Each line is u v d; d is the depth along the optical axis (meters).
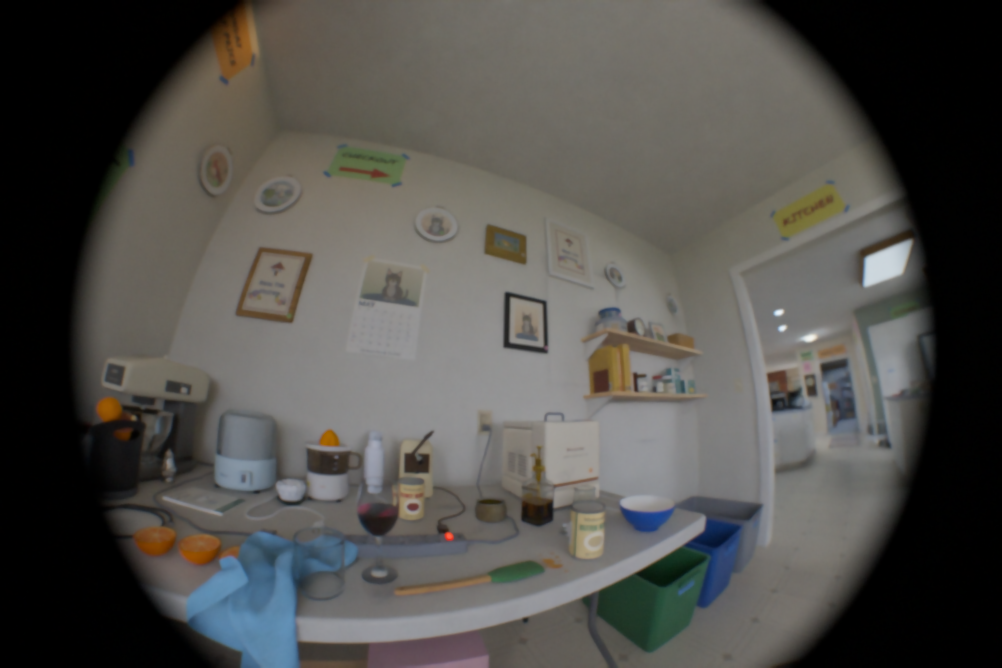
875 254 1.250
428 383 1.096
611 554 0.431
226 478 0.481
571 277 1.558
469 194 1.438
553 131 1.234
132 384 0.322
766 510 1.138
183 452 0.496
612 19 0.607
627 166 1.407
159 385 0.412
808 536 0.949
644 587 0.709
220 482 0.472
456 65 0.868
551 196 1.736
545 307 1.415
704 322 1.897
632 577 0.773
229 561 0.200
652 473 1.499
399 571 0.359
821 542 0.823
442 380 1.123
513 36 0.734
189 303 0.710
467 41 0.755
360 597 0.267
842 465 1.868
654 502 0.597
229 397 0.735
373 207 1.175
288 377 0.862
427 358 1.120
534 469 0.683
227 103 0.558
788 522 1.229
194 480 0.450
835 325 3.335
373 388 0.998
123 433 0.248
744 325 1.549
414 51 0.778
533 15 0.637
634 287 1.854
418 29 0.680
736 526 0.968
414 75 0.898
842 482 1.448
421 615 0.255
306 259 0.966
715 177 1.316
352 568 0.337
